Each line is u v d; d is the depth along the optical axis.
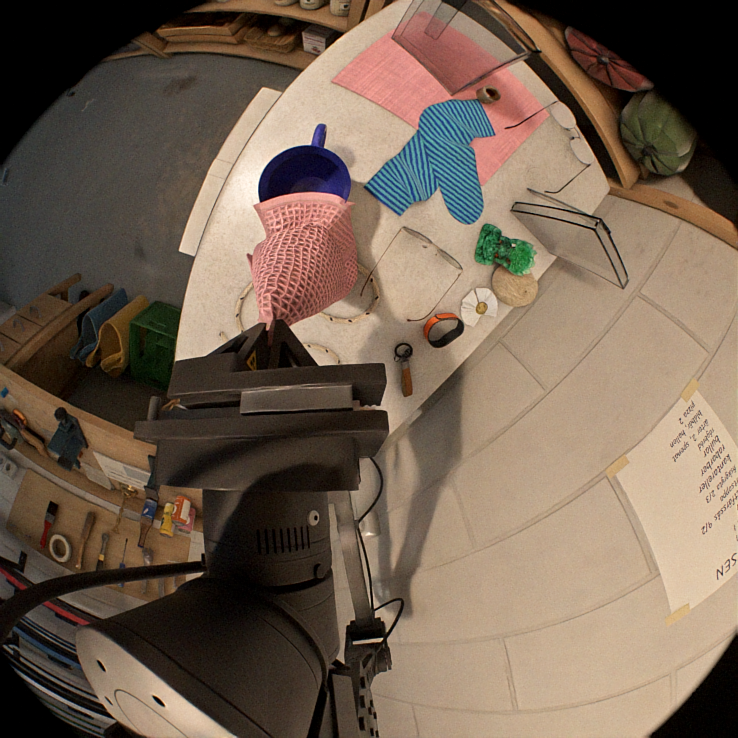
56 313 0.448
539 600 0.261
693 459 0.119
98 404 0.833
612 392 0.277
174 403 0.377
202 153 0.511
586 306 0.340
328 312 0.398
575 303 0.365
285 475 0.073
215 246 0.279
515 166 0.216
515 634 0.257
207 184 0.208
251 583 0.057
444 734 0.181
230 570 0.064
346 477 0.074
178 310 1.020
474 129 0.173
